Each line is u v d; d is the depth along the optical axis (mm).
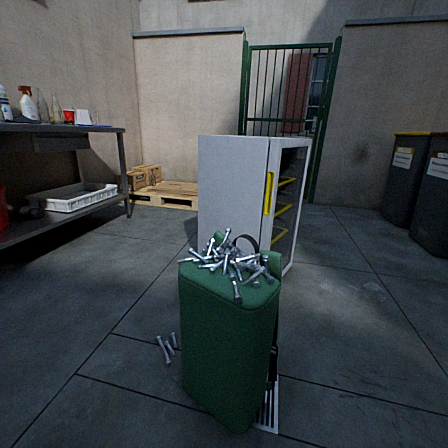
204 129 3182
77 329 1057
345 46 2541
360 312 1226
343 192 3033
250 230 1161
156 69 3072
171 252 1757
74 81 2243
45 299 1232
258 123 5643
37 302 1209
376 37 2458
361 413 776
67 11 2094
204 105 3080
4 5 1634
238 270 644
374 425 745
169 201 3025
